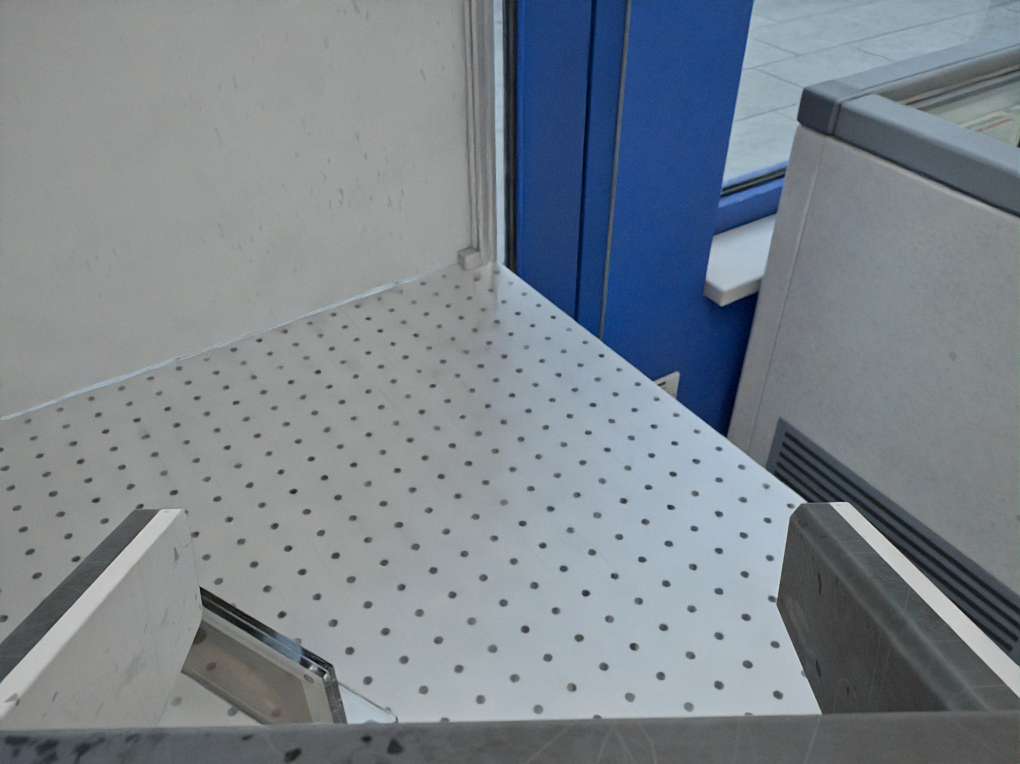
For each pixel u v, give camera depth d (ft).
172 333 2.465
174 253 2.335
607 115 3.331
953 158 3.097
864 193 3.476
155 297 2.375
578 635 1.784
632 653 1.745
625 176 3.548
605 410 2.344
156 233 2.275
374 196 2.627
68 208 2.120
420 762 0.191
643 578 1.895
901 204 3.347
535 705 1.654
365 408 2.344
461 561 1.929
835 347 3.902
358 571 1.905
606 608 1.831
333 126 2.421
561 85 3.136
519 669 1.715
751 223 4.731
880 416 3.817
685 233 3.974
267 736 0.198
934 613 0.314
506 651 1.747
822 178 3.631
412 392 2.400
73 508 2.048
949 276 3.278
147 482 2.118
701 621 1.807
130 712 0.344
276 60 2.224
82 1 1.892
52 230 2.127
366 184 2.588
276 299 2.607
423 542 1.972
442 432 2.269
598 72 3.190
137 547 0.363
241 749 0.194
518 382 2.438
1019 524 3.398
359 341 2.590
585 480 2.133
